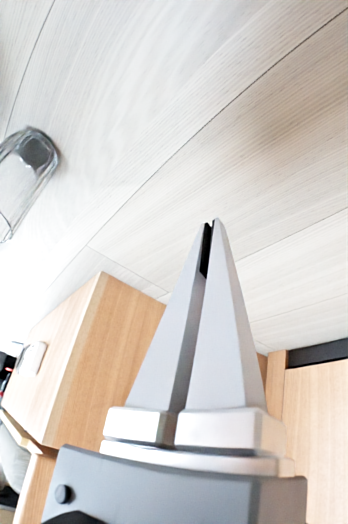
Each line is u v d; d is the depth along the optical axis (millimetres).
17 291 614
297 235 293
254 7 131
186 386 93
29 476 276
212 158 239
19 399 526
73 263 445
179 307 111
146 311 468
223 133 216
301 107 181
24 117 232
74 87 202
